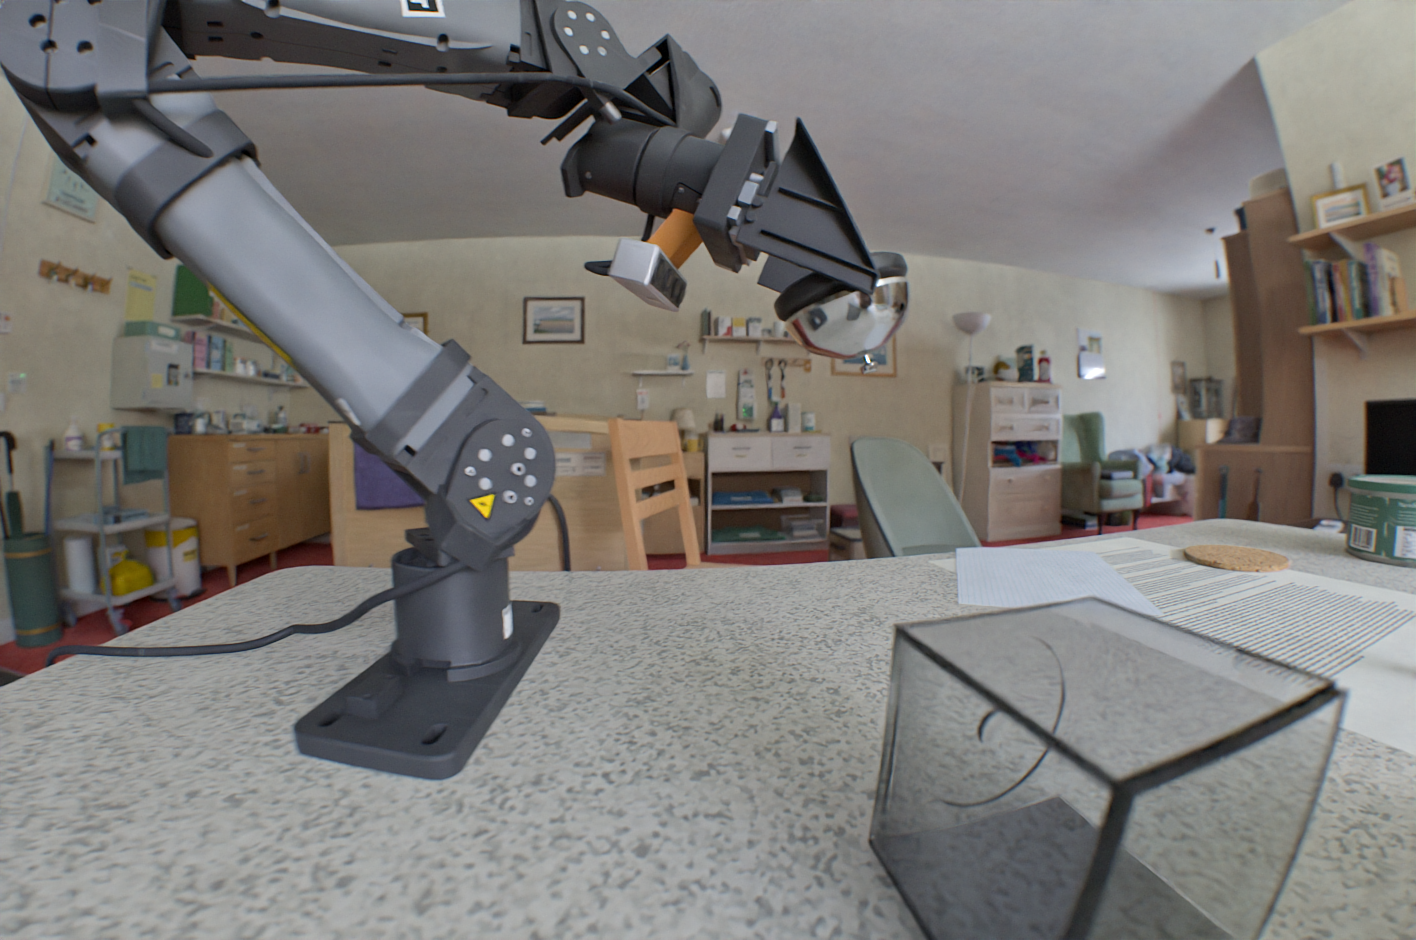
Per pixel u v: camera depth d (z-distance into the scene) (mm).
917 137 2258
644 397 3803
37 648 1328
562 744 195
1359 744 103
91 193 1702
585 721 214
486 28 235
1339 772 96
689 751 190
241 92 1697
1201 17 1100
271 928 90
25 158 1340
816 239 263
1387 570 245
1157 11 1149
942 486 1683
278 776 152
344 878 112
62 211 1572
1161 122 1733
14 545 1310
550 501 1565
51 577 1440
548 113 308
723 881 122
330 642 279
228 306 193
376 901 107
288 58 209
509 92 287
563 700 232
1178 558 385
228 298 180
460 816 147
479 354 3739
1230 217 2442
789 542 3551
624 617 349
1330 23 843
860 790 158
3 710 140
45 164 1444
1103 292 4179
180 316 2348
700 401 3865
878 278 253
